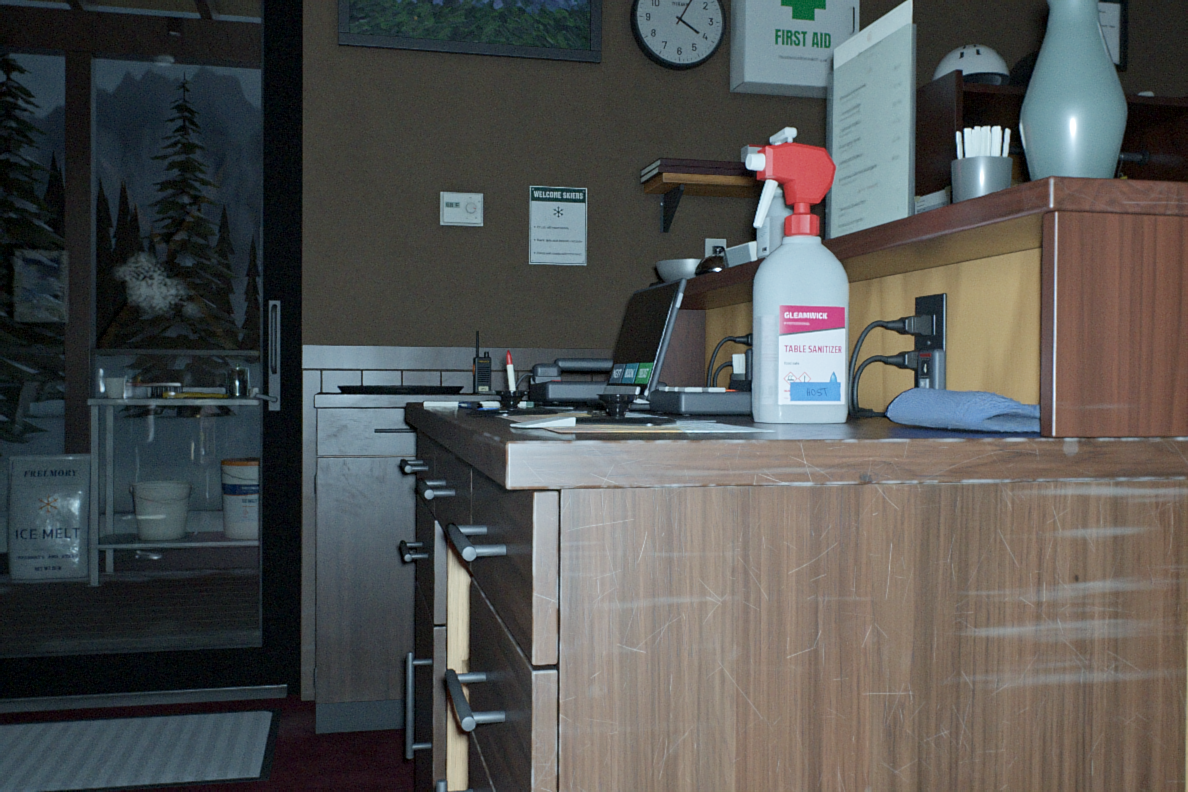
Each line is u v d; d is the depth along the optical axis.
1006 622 0.891
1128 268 0.900
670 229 3.569
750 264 1.532
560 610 0.812
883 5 3.719
